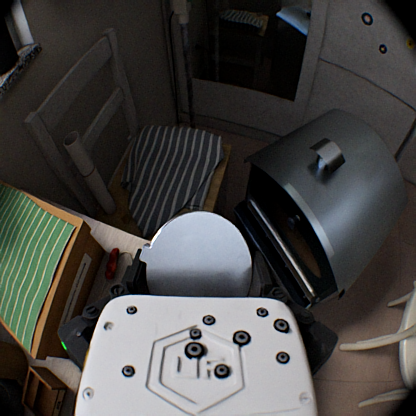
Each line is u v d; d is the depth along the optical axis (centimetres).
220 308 11.3
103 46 61.3
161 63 117.9
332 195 57.8
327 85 102.4
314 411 6.4
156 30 101.2
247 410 6.6
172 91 142.5
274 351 9.0
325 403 83.8
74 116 70.1
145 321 10.4
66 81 52.3
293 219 60.6
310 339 12.2
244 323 10.5
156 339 9.5
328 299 64.0
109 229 46.8
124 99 83.2
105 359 8.4
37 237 34.3
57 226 35.0
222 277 17.1
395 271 107.4
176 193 81.8
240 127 145.4
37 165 59.4
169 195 81.8
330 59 90.2
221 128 154.4
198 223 17.1
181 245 16.9
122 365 8.2
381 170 61.5
